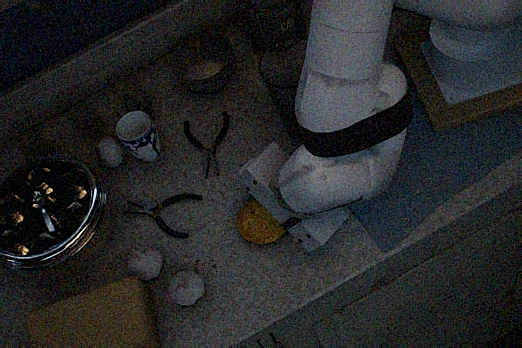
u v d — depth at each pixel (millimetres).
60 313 968
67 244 1024
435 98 1070
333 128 745
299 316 1048
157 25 1218
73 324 955
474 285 1278
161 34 1236
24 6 1105
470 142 1036
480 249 1164
